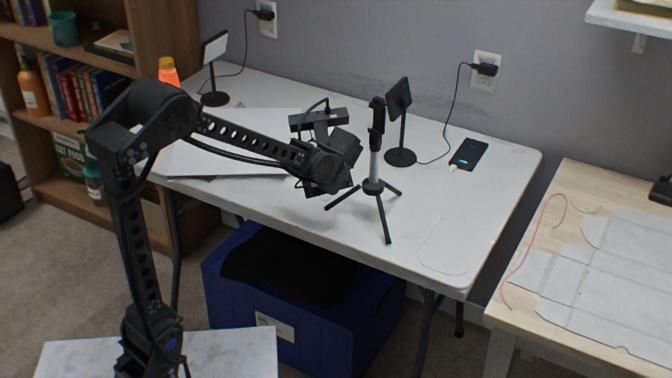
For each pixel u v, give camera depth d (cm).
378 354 217.3
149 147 88.1
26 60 240.0
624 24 131.7
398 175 170.7
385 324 214.8
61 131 242.5
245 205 159.8
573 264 144.7
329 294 190.1
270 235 216.9
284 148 115.4
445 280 140.5
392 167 173.5
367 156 177.4
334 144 130.7
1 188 258.9
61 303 232.7
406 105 167.0
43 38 225.5
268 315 203.8
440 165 174.6
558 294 137.4
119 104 90.8
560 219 157.5
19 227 264.9
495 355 141.0
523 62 171.9
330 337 194.0
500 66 175.6
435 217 157.3
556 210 160.2
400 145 173.8
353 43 194.5
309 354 203.8
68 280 241.8
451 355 217.5
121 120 92.3
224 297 210.6
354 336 189.7
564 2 159.0
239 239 216.9
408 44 185.7
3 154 305.8
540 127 179.1
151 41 202.3
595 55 161.9
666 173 168.5
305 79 210.3
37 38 225.4
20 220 268.4
